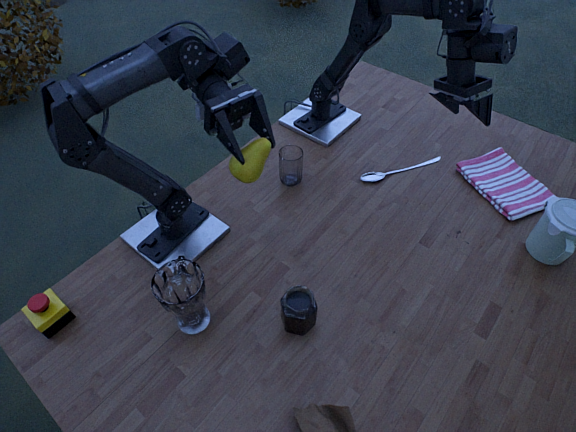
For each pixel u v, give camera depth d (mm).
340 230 987
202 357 781
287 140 1220
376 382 746
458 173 1117
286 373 759
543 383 737
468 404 716
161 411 715
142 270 916
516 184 1071
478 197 1056
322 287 882
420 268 912
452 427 692
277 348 792
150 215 1004
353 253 941
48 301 783
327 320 830
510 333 805
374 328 817
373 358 776
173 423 702
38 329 770
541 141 1209
